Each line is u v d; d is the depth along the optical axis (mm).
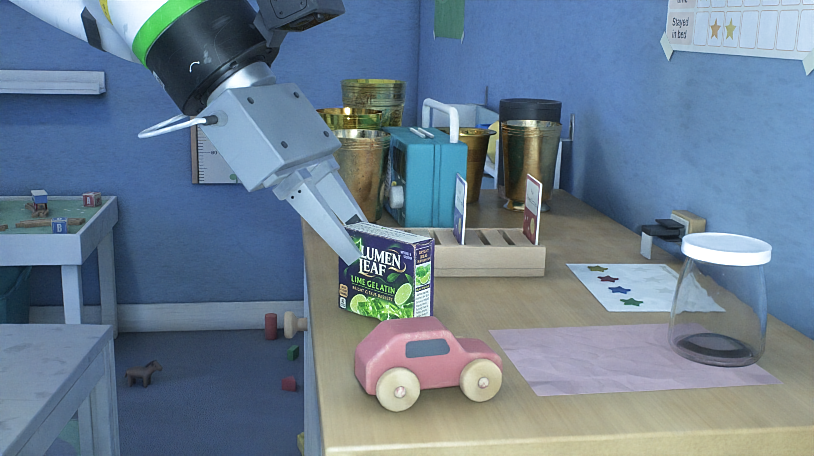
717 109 870
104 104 2690
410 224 993
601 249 950
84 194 2618
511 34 1651
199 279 2860
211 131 663
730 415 547
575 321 715
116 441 1167
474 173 1165
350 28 2739
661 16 997
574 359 632
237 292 2888
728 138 849
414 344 542
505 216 1103
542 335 680
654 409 553
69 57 2644
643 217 1051
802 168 728
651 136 1026
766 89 781
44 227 2360
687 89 934
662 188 998
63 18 811
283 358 2667
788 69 747
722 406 560
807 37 717
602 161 1185
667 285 817
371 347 548
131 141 2727
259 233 2852
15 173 2701
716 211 874
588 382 592
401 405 539
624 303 757
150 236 2805
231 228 2835
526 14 1548
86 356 1036
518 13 1601
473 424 526
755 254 605
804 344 675
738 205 831
